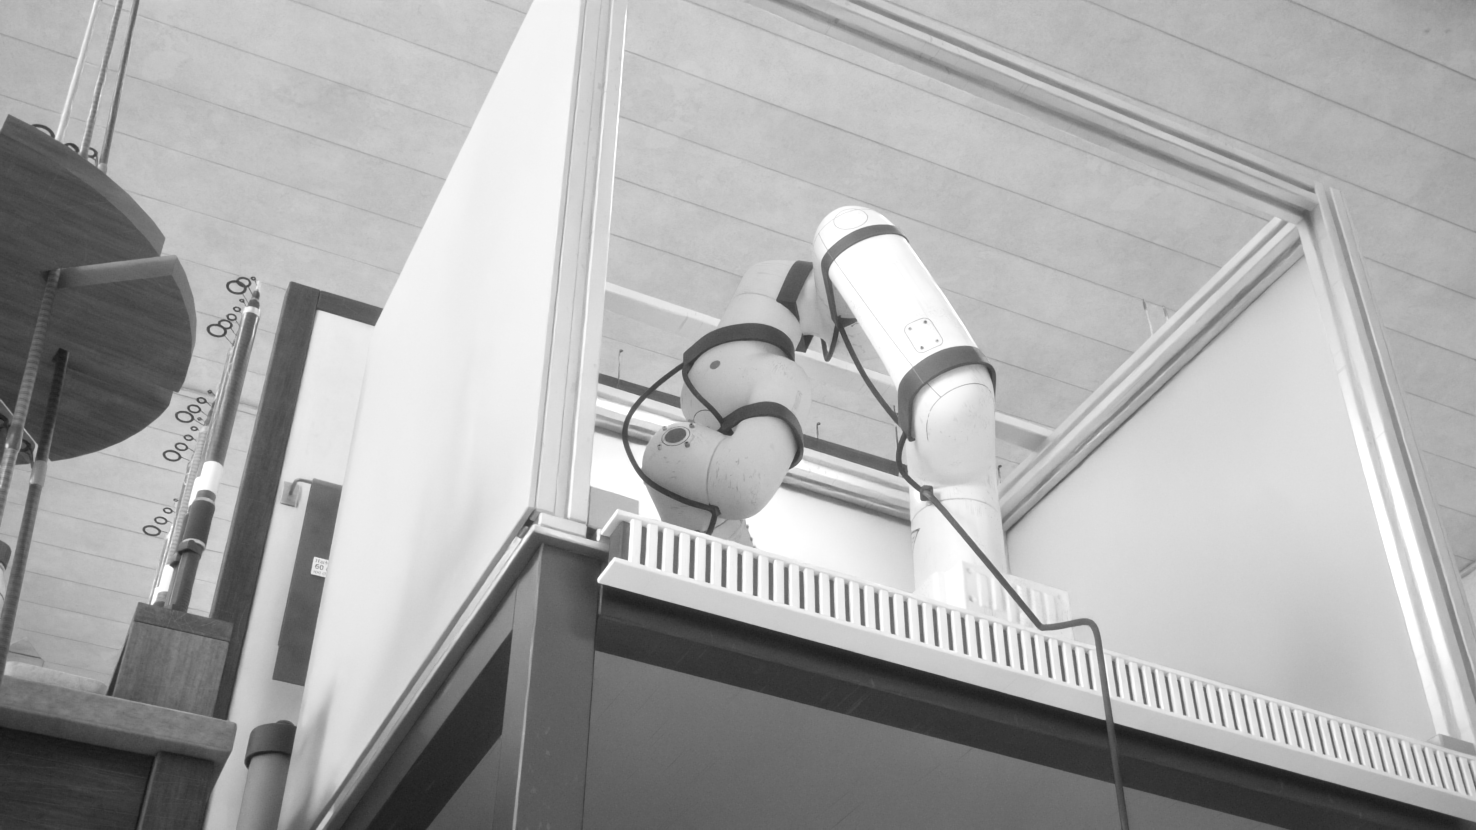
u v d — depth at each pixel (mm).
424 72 4228
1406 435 1761
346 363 2742
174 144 4422
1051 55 4169
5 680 1455
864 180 4496
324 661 1808
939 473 1518
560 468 1253
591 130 1478
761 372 1593
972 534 1470
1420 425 5271
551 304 1329
